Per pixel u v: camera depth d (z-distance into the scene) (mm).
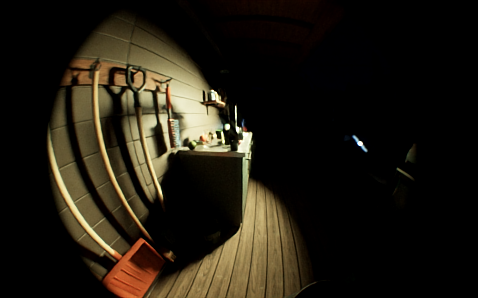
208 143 953
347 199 1049
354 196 1044
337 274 296
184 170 917
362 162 1922
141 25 273
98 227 203
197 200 1010
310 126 2469
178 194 859
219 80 1712
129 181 436
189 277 492
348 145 2830
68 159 127
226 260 668
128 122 425
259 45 1608
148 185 566
